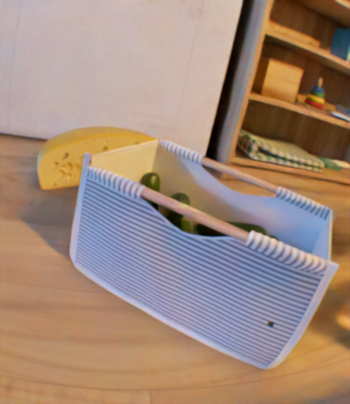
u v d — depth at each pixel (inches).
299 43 34.81
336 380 16.02
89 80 38.78
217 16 35.10
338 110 48.24
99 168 17.85
